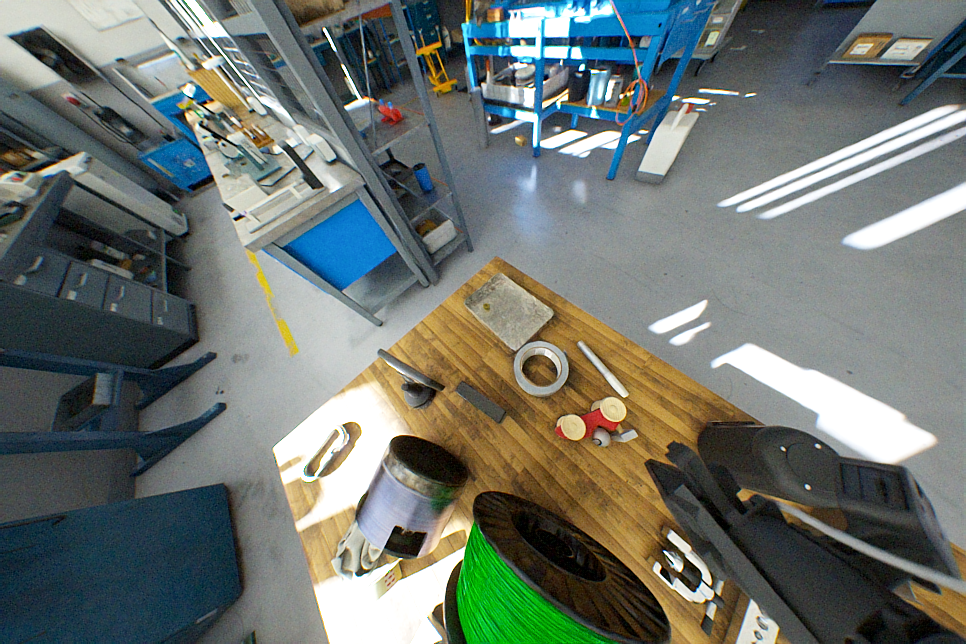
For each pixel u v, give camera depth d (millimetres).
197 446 1432
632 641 151
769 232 1494
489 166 2506
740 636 256
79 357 1507
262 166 1173
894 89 1956
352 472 422
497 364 478
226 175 1268
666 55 1431
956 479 842
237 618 992
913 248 1285
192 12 1270
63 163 2310
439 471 393
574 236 1772
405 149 3100
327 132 981
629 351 445
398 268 1657
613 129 2449
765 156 1851
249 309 2001
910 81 2007
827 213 1491
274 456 1318
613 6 1310
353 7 727
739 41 2995
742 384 1103
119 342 1593
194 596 908
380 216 1182
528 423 413
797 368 1097
